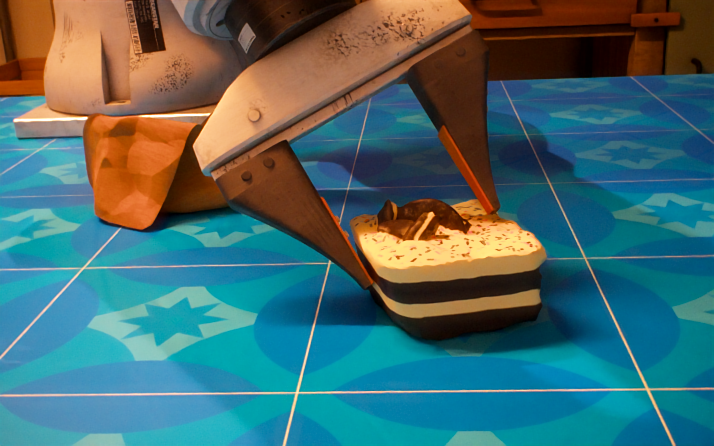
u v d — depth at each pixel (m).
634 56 1.730
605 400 0.348
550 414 0.340
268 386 0.370
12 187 0.669
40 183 0.676
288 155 0.416
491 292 0.392
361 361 0.387
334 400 0.357
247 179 0.413
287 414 0.349
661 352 0.383
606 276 0.462
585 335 0.401
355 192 0.619
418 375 0.373
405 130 0.785
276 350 0.400
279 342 0.408
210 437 0.336
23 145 0.796
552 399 0.350
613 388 0.356
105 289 0.476
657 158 0.666
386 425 0.338
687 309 0.421
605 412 0.340
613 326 0.408
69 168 0.714
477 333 0.407
